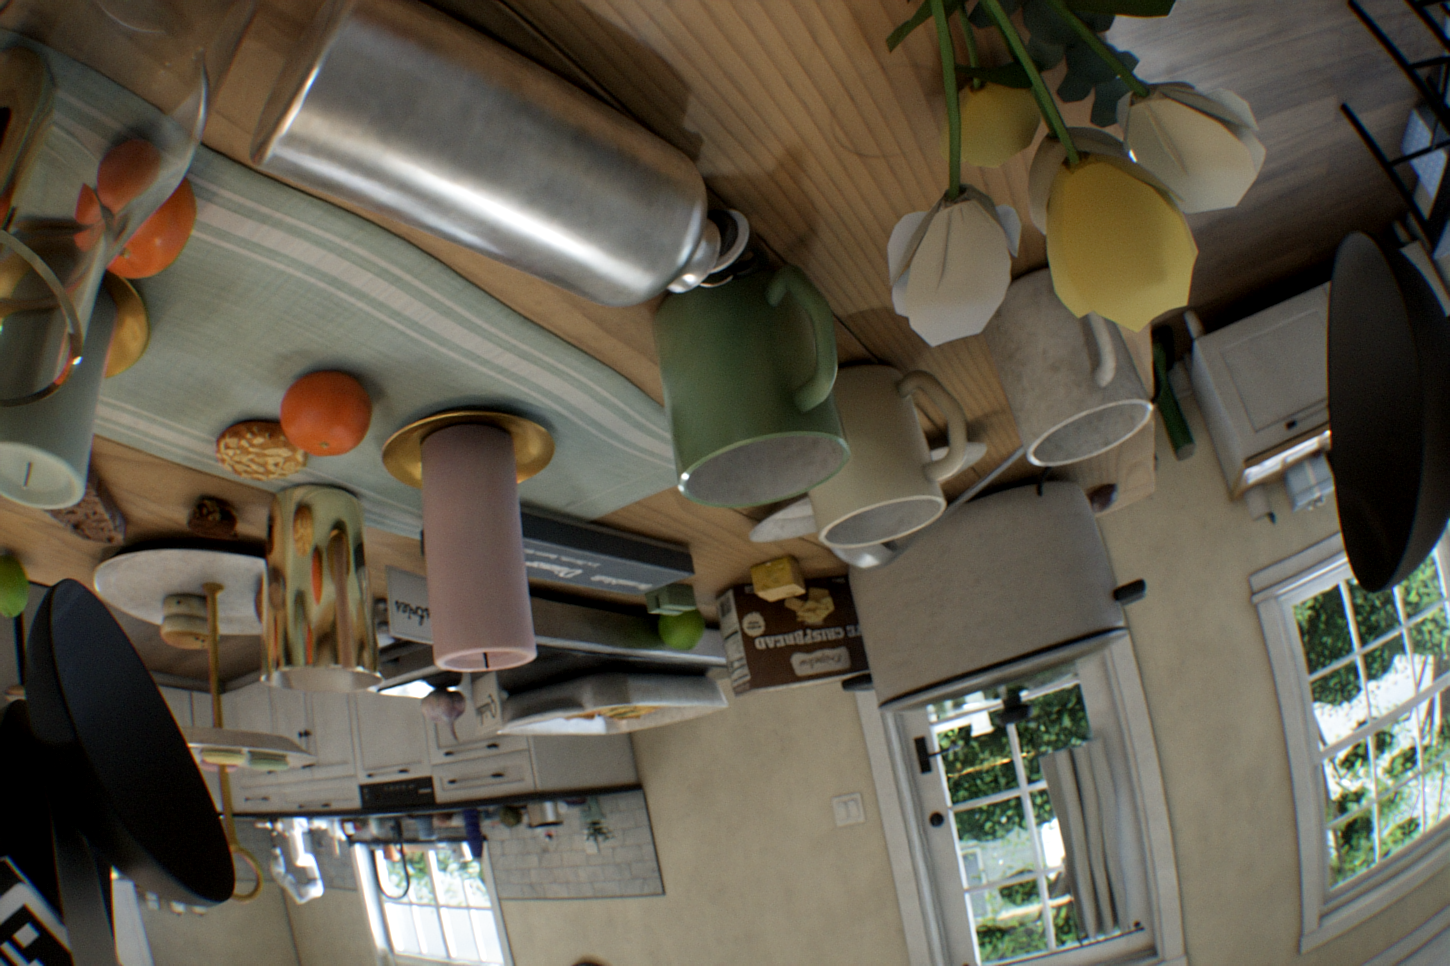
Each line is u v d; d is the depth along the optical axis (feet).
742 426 1.116
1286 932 5.484
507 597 1.392
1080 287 0.637
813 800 9.067
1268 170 4.844
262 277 0.989
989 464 2.353
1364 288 0.219
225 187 0.810
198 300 0.983
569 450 1.724
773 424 1.112
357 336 1.186
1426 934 3.920
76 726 0.203
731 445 1.114
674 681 3.299
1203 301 6.795
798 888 8.813
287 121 0.550
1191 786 6.828
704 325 1.193
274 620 1.441
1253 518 6.850
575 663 2.840
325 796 10.894
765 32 0.824
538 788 8.713
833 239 1.225
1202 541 7.505
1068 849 7.462
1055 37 0.651
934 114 0.990
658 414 1.649
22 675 4.776
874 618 2.664
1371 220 5.580
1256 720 6.625
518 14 0.739
